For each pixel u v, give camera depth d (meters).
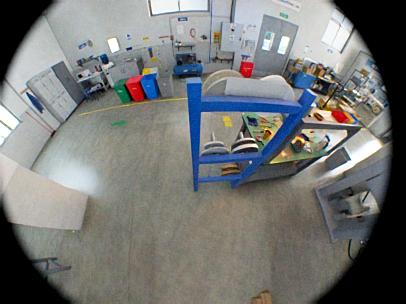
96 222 1.235
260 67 3.695
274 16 2.089
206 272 0.934
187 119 2.431
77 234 1.074
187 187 1.597
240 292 0.739
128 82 2.531
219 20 2.465
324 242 0.863
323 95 3.590
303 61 2.847
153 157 1.905
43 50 1.581
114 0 1.642
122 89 2.621
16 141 1.306
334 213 1.043
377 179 0.449
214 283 0.844
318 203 1.232
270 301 0.574
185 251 1.098
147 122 2.431
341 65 2.651
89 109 3.054
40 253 0.703
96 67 3.166
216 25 2.601
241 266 0.940
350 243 0.678
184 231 1.248
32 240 0.774
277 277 0.770
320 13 1.484
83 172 1.721
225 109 0.430
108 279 0.786
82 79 3.078
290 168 1.473
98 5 1.610
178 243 1.158
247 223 1.256
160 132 2.237
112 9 1.839
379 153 0.704
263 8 1.966
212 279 0.876
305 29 2.119
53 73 2.013
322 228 0.992
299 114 0.434
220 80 0.503
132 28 2.469
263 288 0.722
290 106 0.403
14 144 1.249
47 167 1.750
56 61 2.185
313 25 1.902
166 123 2.382
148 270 0.935
